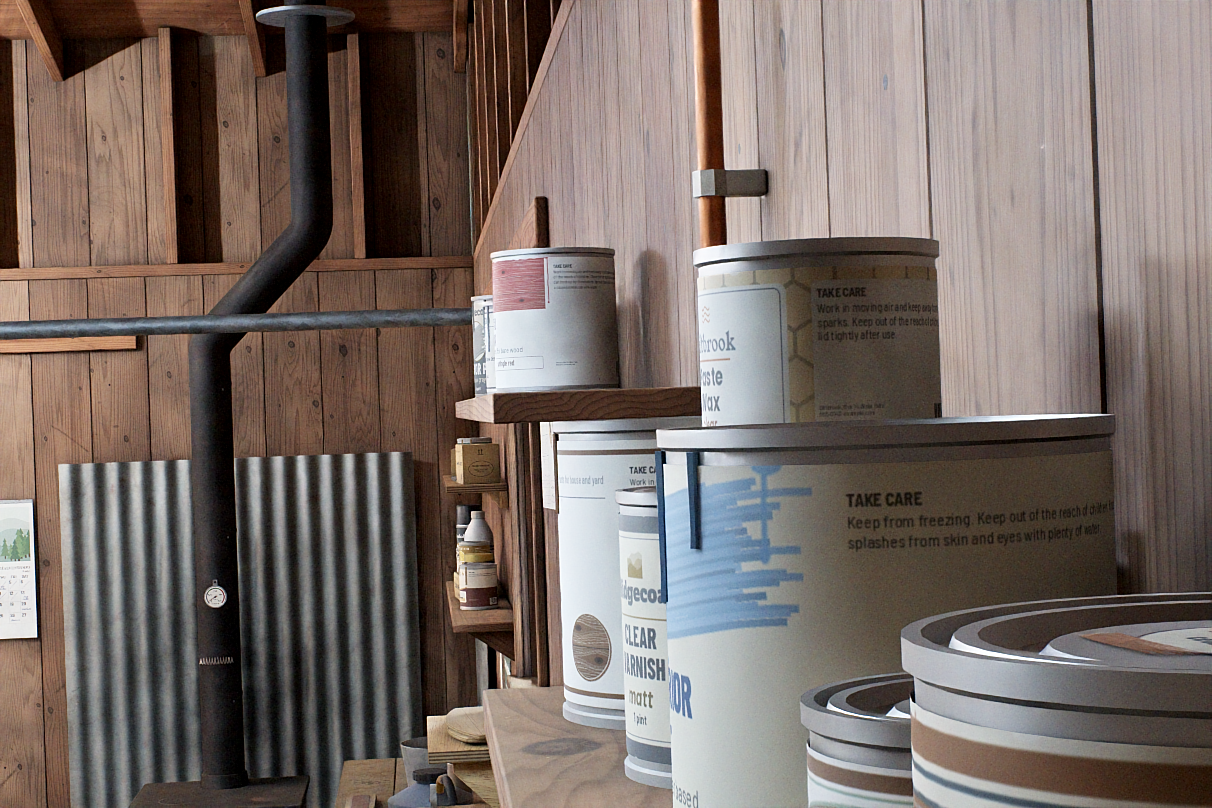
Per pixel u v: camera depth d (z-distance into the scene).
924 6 0.761
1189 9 0.501
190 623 6.501
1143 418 0.543
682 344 1.483
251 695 6.525
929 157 0.761
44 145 6.597
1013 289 0.658
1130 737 0.216
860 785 0.346
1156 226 0.529
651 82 1.616
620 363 1.941
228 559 6.120
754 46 1.132
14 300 6.495
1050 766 0.222
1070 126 0.595
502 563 5.060
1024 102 0.639
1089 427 0.445
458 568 5.013
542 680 3.256
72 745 6.469
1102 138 0.568
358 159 6.602
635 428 0.801
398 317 2.771
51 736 6.500
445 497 6.625
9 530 6.478
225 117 6.654
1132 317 0.549
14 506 6.480
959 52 0.712
